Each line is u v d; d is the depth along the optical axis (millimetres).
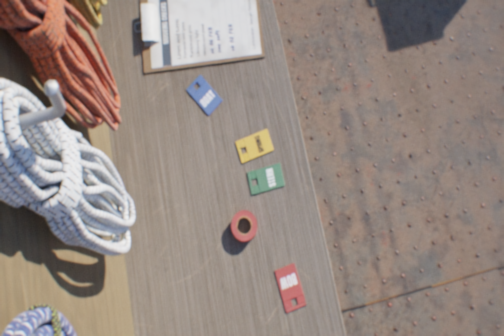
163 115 1237
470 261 1939
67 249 785
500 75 2111
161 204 1186
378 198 2002
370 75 2123
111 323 954
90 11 945
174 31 1282
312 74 2129
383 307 1907
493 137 2050
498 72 2114
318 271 1143
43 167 555
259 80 1252
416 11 2186
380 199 2001
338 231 1976
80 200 666
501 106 2080
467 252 1947
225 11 1292
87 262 874
